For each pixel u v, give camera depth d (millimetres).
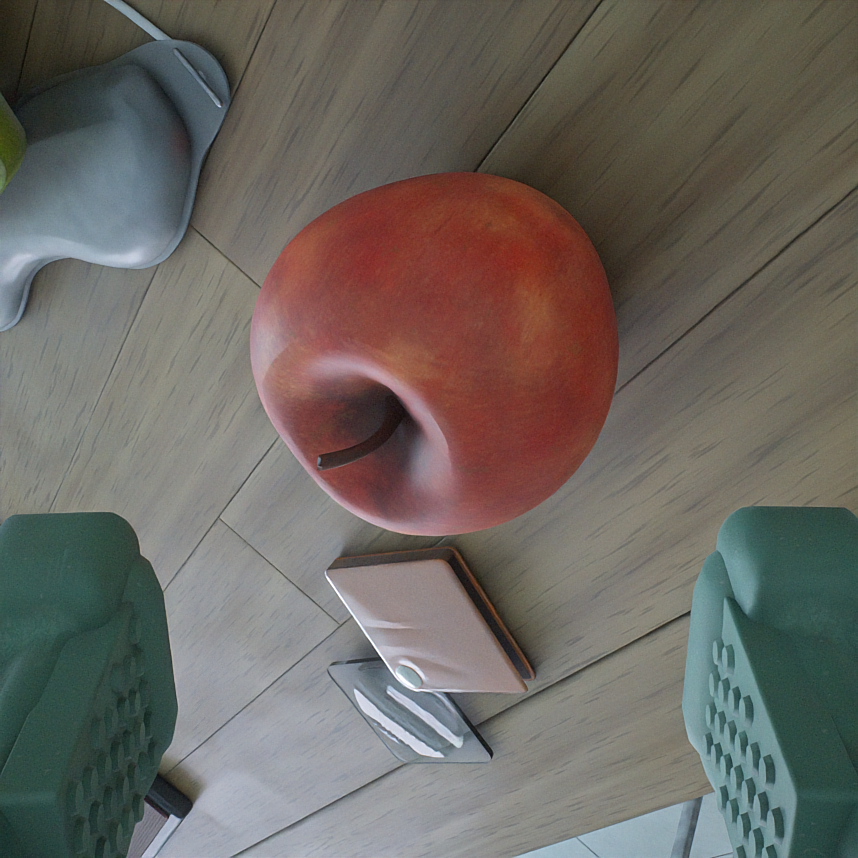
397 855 443
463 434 184
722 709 114
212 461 338
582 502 264
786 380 214
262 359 199
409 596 312
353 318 183
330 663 376
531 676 316
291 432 206
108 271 306
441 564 296
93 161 263
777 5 173
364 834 448
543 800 358
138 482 369
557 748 335
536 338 182
